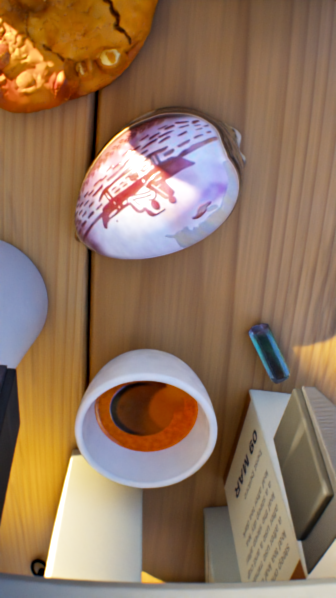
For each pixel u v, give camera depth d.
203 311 0.251
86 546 0.215
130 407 0.237
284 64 0.212
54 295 0.245
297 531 0.098
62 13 0.174
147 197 0.188
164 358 0.226
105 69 0.194
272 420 0.242
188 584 0.056
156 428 0.242
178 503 0.295
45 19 0.174
